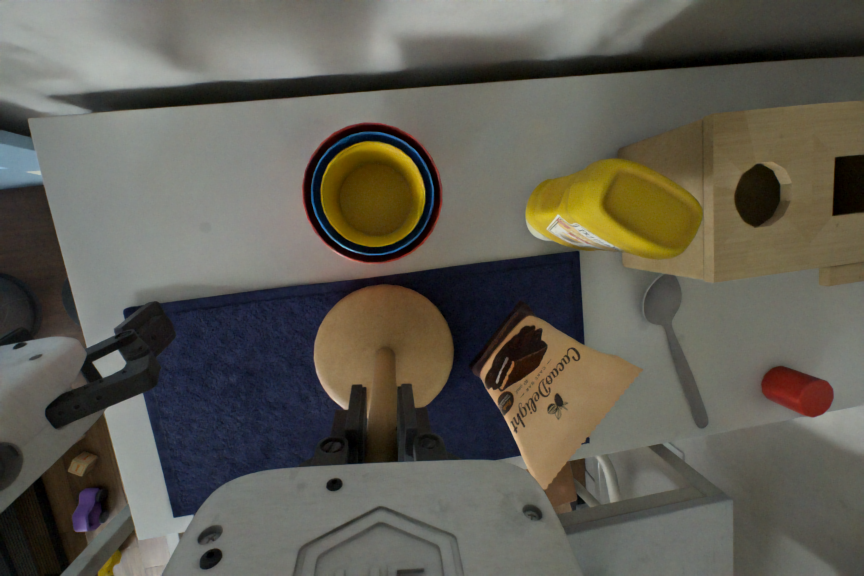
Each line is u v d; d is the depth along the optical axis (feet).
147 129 0.999
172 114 1.002
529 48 1.025
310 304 1.100
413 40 0.909
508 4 0.801
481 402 1.207
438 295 1.143
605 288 1.220
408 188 1.045
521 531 0.328
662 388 1.297
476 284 1.152
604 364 0.664
